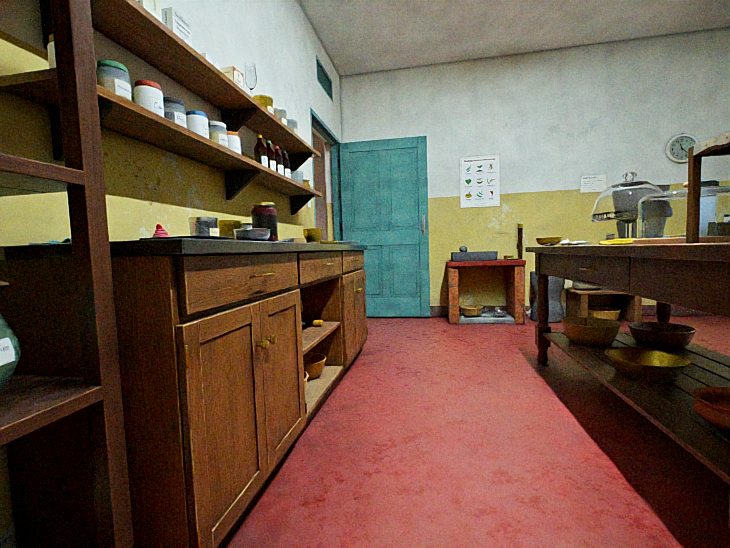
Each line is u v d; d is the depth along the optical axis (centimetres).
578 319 234.8
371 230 434.0
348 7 317.3
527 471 132.3
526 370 238.7
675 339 197.0
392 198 426.6
